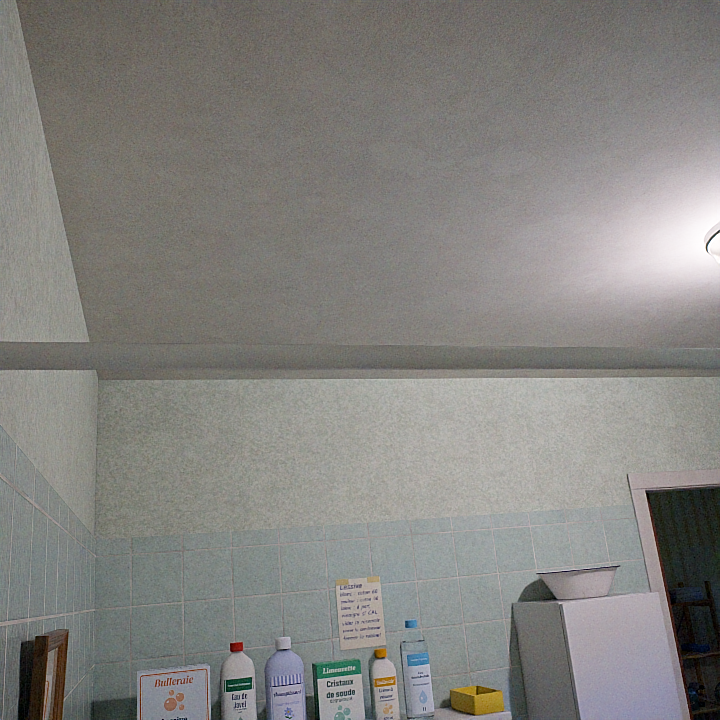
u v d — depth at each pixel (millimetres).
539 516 2520
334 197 1320
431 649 2267
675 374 2849
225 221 1369
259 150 1158
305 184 1269
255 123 1090
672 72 1056
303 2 871
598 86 1074
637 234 1581
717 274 1852
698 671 6117
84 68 944
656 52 1011
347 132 1133
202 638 2094
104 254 1453
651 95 1106
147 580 2103
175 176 1208
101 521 2126
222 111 1056
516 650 2342
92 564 1949
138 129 1078
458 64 1002
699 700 5954
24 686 871
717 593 6499
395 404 2513
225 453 2294
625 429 2746
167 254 1478
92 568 1949
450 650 2282
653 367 778
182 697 1863
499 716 2039
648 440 2759
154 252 1465
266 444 2340
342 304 1827
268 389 2402
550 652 2154
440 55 982
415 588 2316
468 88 1054
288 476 2326
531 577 2438
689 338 2386
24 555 879
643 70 1047
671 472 2719
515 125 1153
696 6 930
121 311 1744
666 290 1933
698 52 1018
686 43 998
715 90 1106
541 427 2646
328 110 1076
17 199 857
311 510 2311
